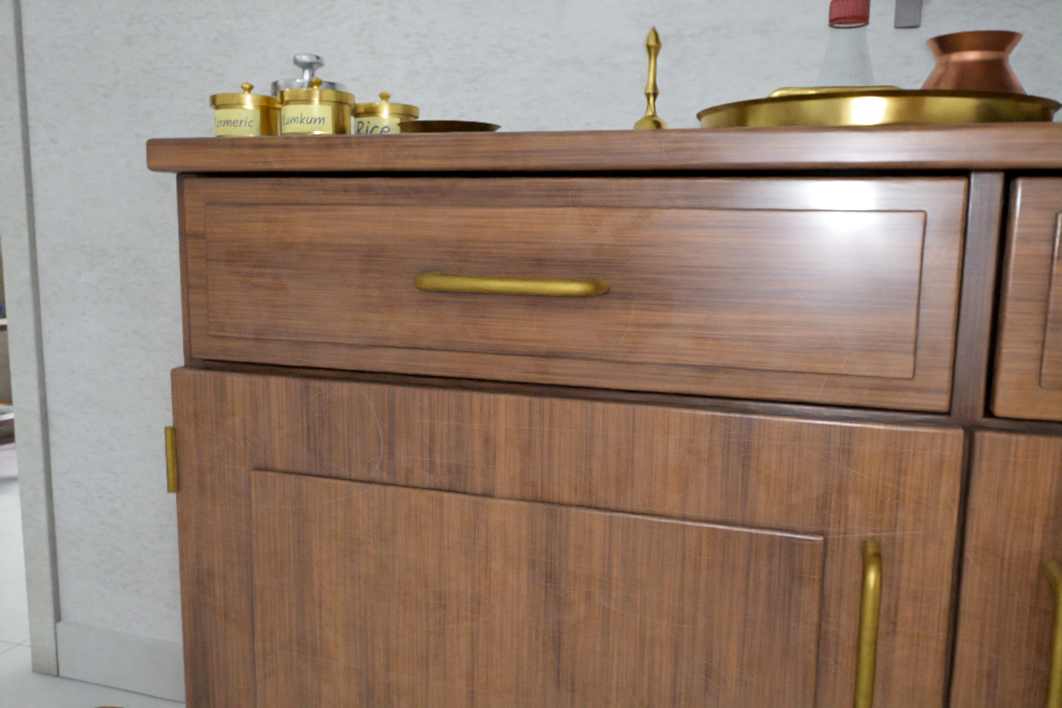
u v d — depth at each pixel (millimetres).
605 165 535
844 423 514
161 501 1247
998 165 471
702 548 545
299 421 628
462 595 601
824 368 510
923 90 519
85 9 1176
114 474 1267
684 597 552
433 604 609
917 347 497
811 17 905
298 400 626
